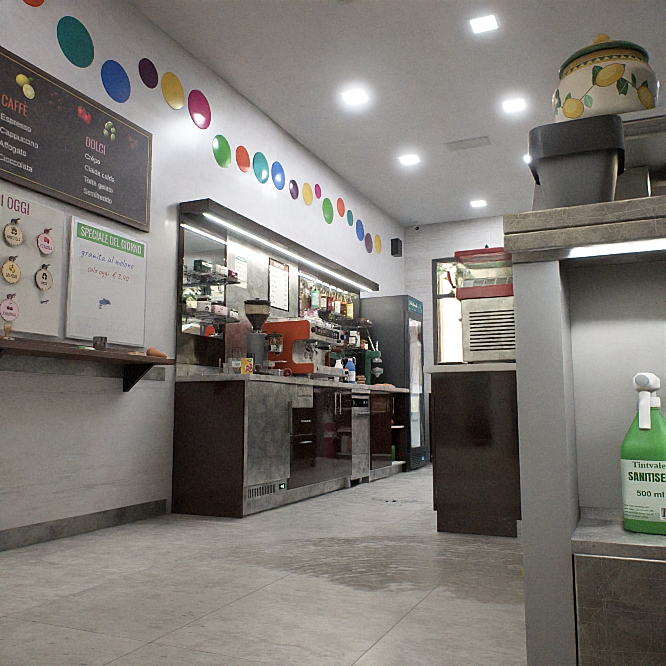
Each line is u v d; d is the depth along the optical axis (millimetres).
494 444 3542
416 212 8614
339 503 4726
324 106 5606
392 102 5536
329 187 6956
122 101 4061
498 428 3543
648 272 1083
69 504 3524
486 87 5282
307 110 5680
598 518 1079
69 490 3529
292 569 2765
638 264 1091
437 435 3675
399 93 5379
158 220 4331
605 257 1057
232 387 4201
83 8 3806
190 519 4048
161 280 4327
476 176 7292
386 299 7461
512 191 7795
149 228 4192
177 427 4341
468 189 7721
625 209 857
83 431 3641
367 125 5982
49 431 3427
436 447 3670
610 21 4388
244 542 3334
